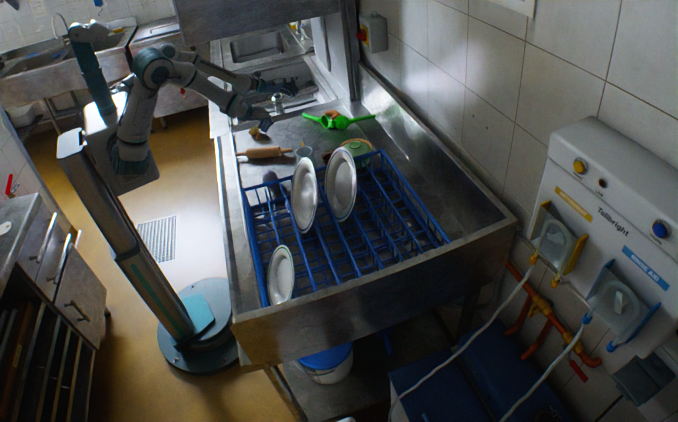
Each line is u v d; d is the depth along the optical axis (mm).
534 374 774
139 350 1577
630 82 503
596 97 575
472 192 971
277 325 721
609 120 557
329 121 1588
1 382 892
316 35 2213
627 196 433
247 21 1522
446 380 885
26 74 2806
